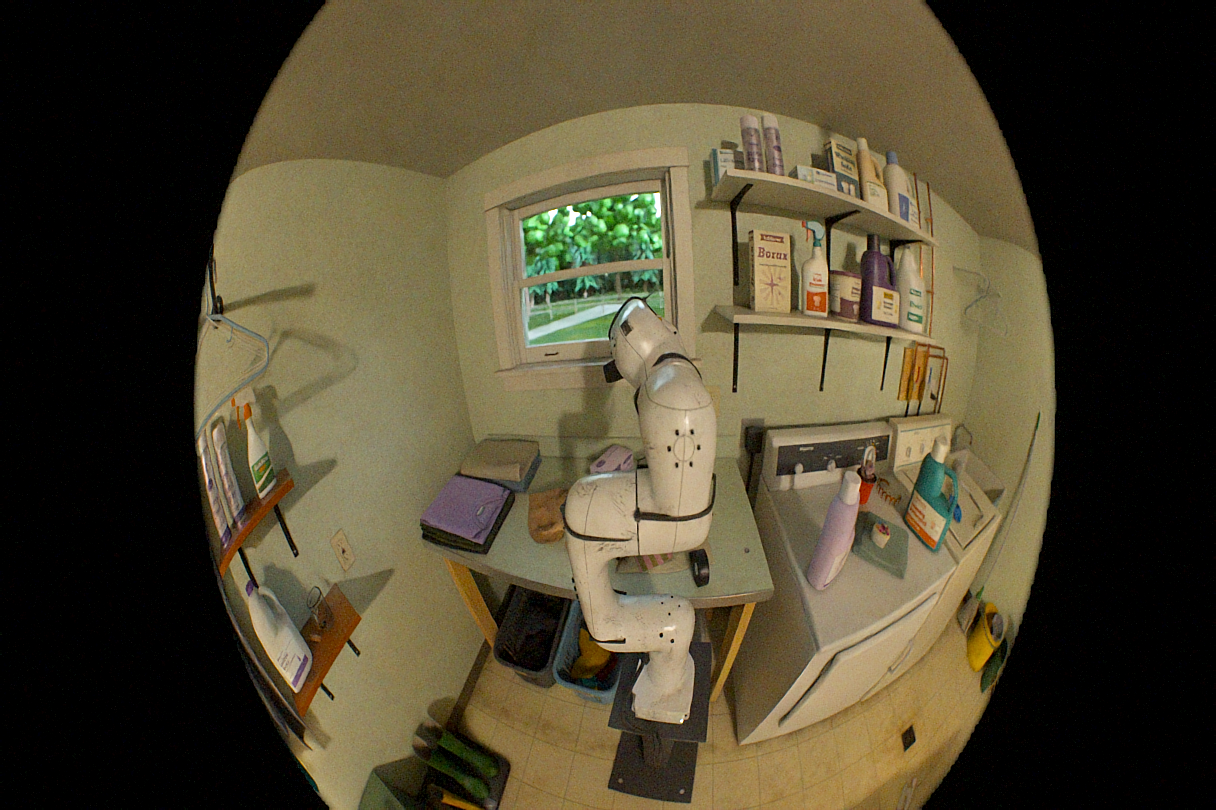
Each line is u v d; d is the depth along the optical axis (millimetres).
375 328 675
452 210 989
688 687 388
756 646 799
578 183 921
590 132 835
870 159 508
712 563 690
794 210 793
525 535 837
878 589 423
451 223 1009
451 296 1121
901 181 464
